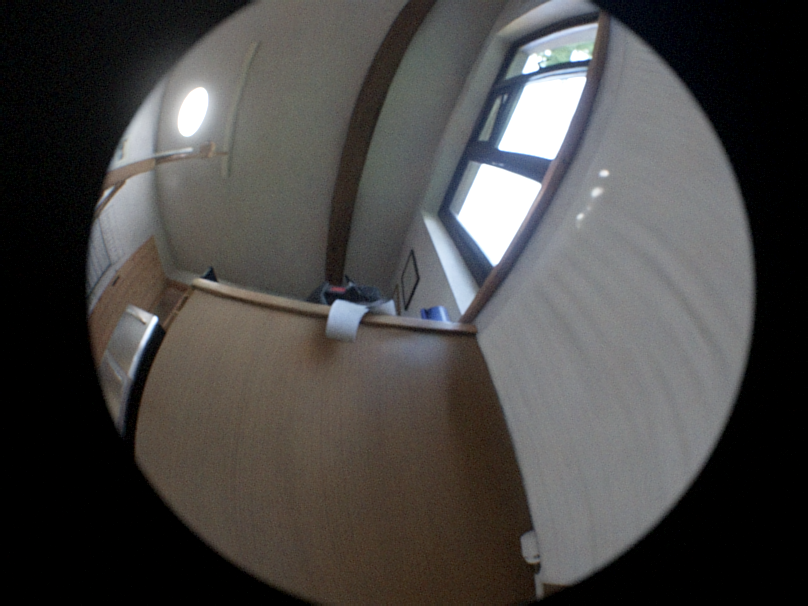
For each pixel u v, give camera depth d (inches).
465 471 9.56
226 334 10.52
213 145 19.26
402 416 12.05
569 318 7.91
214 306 11.38
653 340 3.46
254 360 10.53
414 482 8.33
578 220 7.73
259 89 24.03
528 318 10.91
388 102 41.22
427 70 34.06
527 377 9.63
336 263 71.79
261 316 13.43
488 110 36.49
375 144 50.57
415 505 6.93
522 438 8.36
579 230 7.69
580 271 7.80
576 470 4.36
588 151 9.29
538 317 9.93
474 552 3.69
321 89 33.08
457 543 4.51
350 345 15.18
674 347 2.47
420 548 4.06
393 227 72.05
